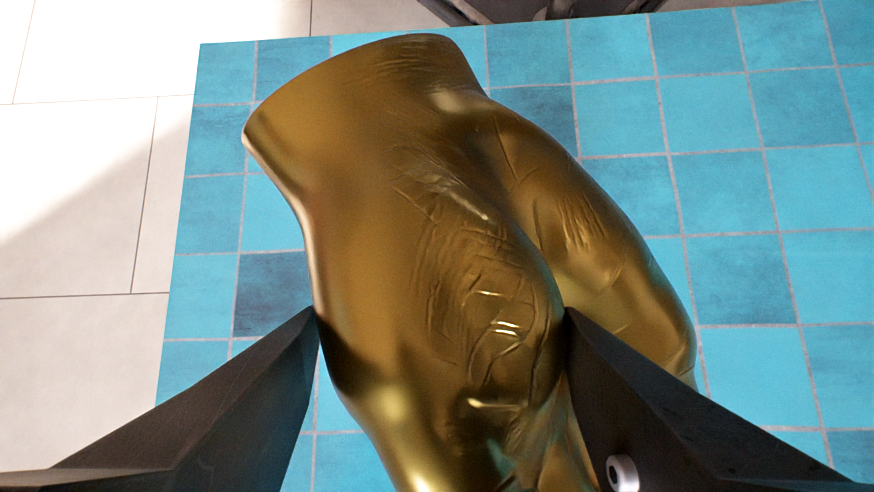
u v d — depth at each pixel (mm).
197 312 215
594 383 104
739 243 206
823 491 56
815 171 211
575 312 120
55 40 1160
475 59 239
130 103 1100
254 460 94
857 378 189
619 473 90
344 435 197
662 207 212
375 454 195
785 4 234
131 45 1141
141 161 1059
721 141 218
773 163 214
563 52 236
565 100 229
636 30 236
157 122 1082
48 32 1168
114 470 69
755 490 62
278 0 1145
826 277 200
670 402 85
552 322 113
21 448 918
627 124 224
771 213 208
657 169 217
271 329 211
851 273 199
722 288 202
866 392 188
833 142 214
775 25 231
